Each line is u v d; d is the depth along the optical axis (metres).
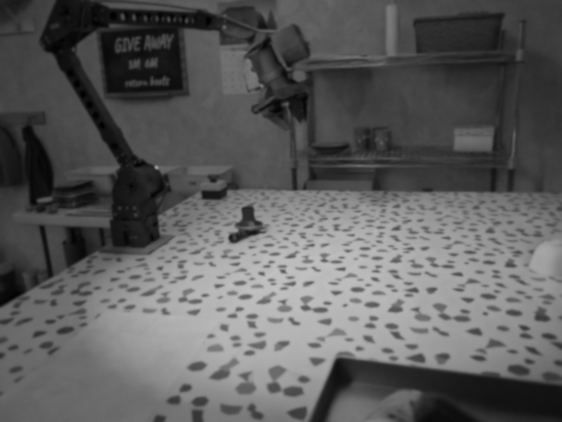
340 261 1.015
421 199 1.498
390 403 0.454
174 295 0.884
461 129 2.025
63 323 0.793
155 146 2.633
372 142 2.339
